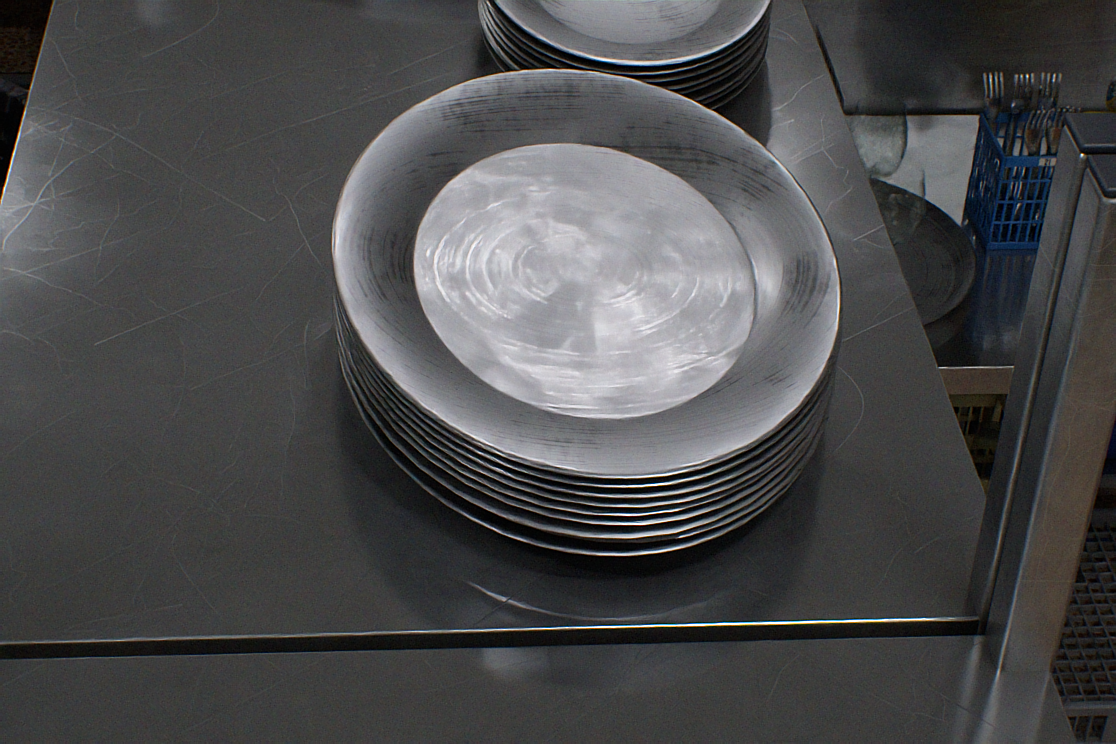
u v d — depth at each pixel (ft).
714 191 3.952
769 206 3.863
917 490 3.554
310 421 3.645
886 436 3.671
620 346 3.555
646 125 4.097
